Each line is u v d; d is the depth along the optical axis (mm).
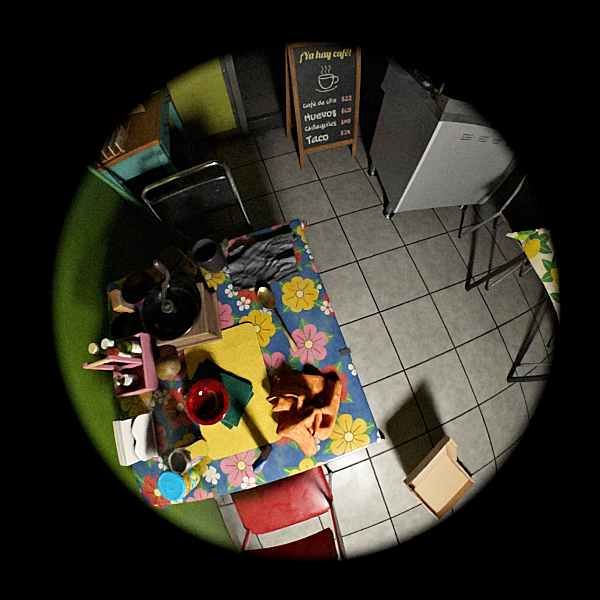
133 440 551
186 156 1679
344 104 1525
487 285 1548
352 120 1645
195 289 597
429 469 1110
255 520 793
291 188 1817
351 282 1569
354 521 1141
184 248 1156
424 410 1319
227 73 1457
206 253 768
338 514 1158
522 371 1359
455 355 1410
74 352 627
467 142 1017
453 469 1203
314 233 1688
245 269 776
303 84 1341
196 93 1538
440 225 1698
